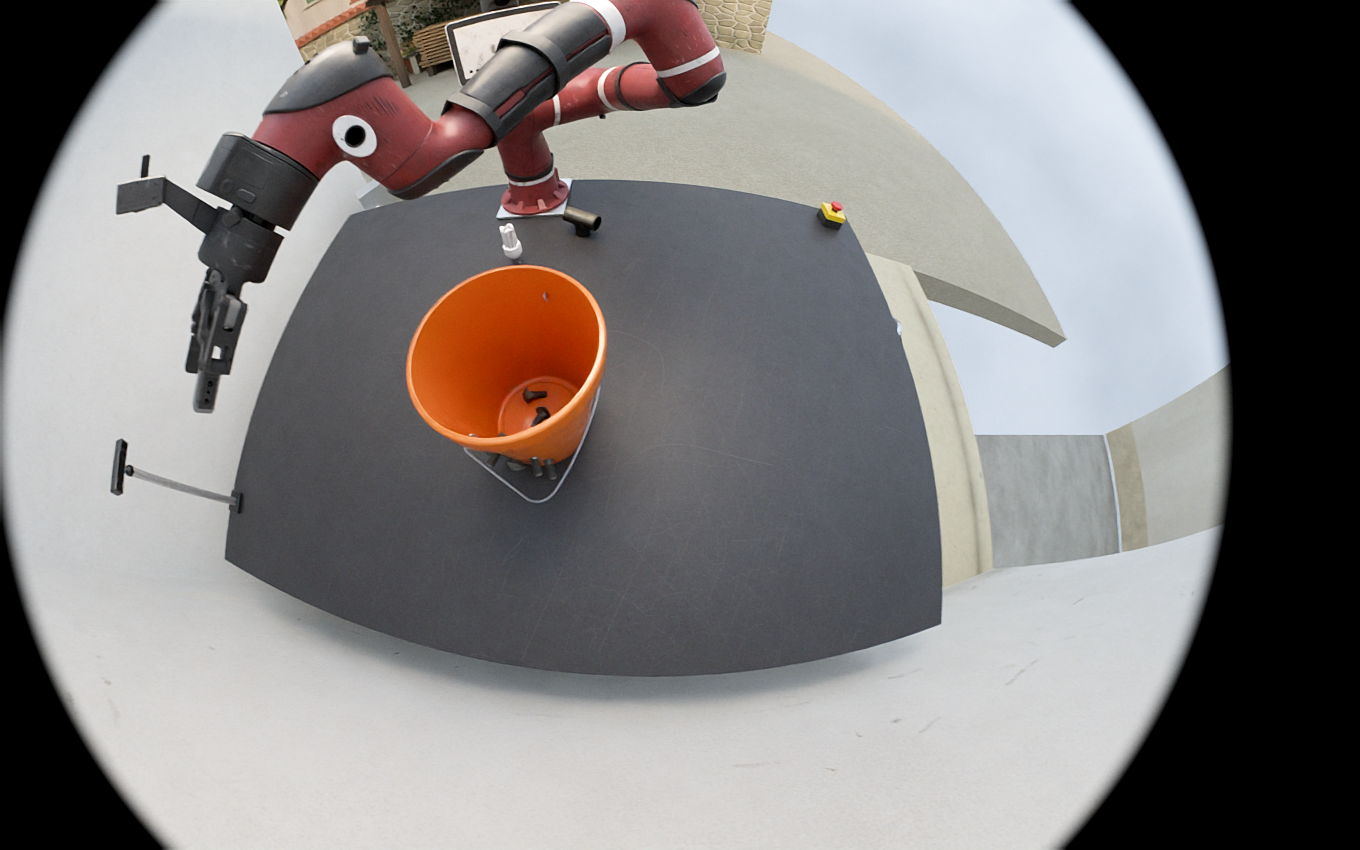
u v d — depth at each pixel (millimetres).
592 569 559
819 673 647
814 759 316
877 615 505
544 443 438
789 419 651
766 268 794
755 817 223
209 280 153
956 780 132
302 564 537
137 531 343
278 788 122
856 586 530
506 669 767
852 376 687
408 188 256
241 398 867
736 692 632
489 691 616
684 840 202
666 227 841
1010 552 1138
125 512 307
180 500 551
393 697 478
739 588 543
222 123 397
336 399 673
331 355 718
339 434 643
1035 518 1186
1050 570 632
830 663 693
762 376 684
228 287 146
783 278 784
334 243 891
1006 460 1345
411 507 592
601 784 326
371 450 630
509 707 554
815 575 544
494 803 256
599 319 401
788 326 730
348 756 253
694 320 731
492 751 383
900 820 124
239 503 566
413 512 588
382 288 789
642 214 861
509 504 597
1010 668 285
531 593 543
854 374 689
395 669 612
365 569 545
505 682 681
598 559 565
